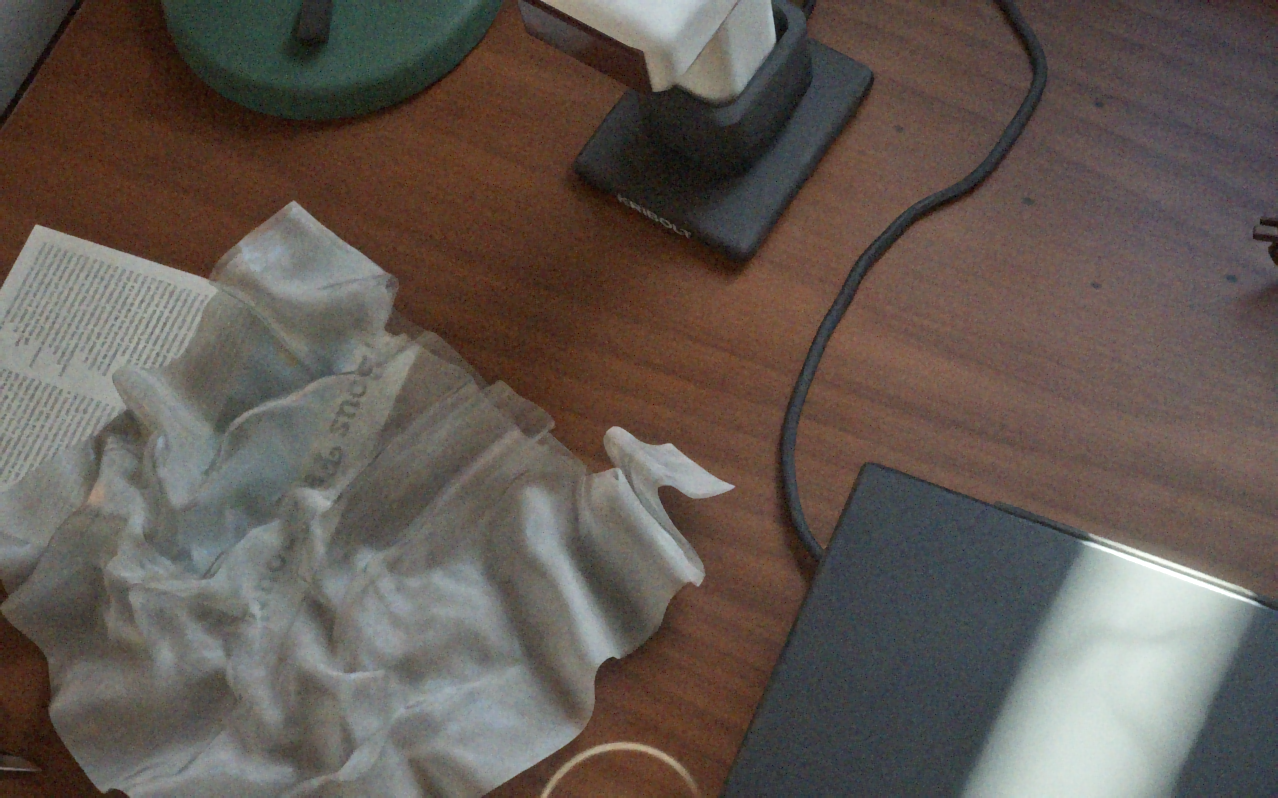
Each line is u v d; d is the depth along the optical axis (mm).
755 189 974
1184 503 911
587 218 992
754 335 961
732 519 930
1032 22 1005
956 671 871
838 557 895
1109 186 969
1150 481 916
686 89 948
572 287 980
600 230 989
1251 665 859
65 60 1057
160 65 1049
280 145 1025
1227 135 972
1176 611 870
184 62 1048
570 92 1018
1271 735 848
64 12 1205
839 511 926
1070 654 869
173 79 1046
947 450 931
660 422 951
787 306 965
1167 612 871
